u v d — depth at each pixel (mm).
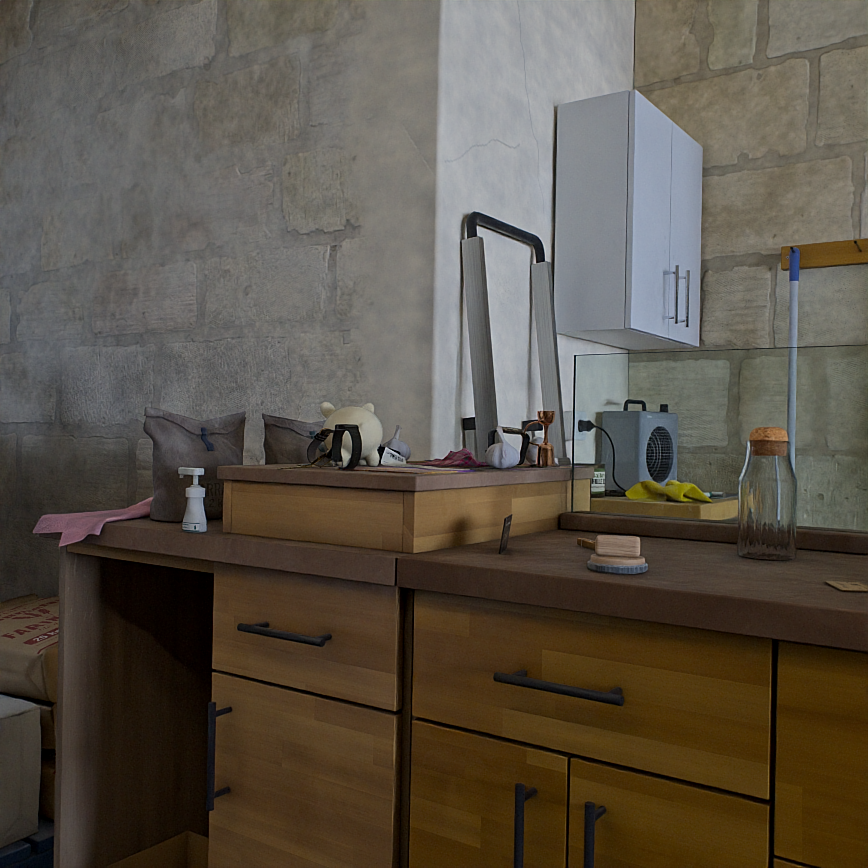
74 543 1718
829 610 923
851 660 933
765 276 2780
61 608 1737
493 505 1453
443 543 1334
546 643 1131
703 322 2886
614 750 1078
